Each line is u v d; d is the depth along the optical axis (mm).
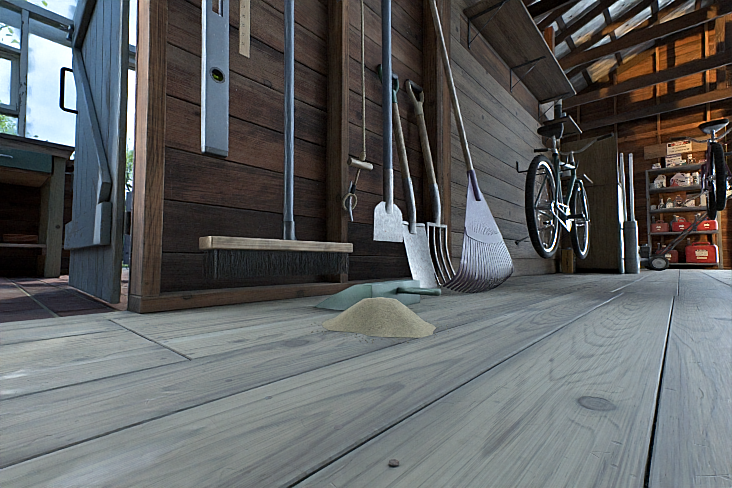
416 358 426
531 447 229
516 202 2656
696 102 5256
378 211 1268
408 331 554
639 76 6540
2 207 2635
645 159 6343
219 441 233
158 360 419
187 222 935
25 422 266
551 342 520
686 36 6143
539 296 1183
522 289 1464
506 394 317
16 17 2820
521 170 2766
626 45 3859
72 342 517
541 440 238
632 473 204
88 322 675
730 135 5727
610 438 242
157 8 821
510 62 2549
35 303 978
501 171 2441
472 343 505
